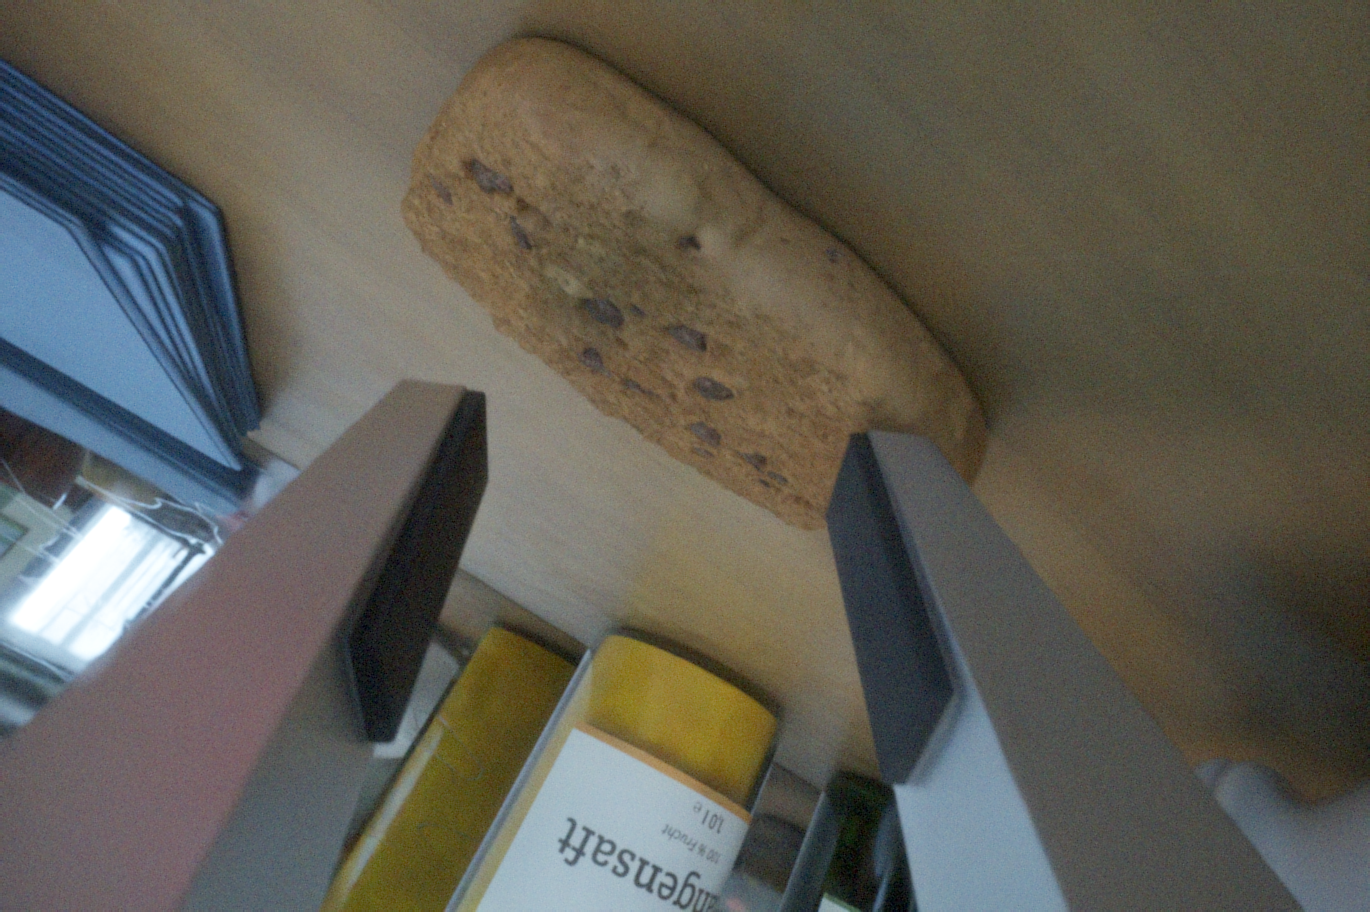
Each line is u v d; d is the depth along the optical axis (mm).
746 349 82
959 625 54
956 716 51
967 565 60
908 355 82
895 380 81
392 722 55
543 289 89
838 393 82
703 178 73
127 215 137
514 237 84
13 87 134
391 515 57
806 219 79
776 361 81
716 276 75
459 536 70
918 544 62
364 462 62
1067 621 56
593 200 73
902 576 61
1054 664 52
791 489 104
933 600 57
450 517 66
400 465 62
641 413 105
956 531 64
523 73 71
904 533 65
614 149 72
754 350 82
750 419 92
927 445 76
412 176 87
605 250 78
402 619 54
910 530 64
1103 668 52
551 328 97
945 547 62
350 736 52
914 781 57
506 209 80
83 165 136
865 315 79
